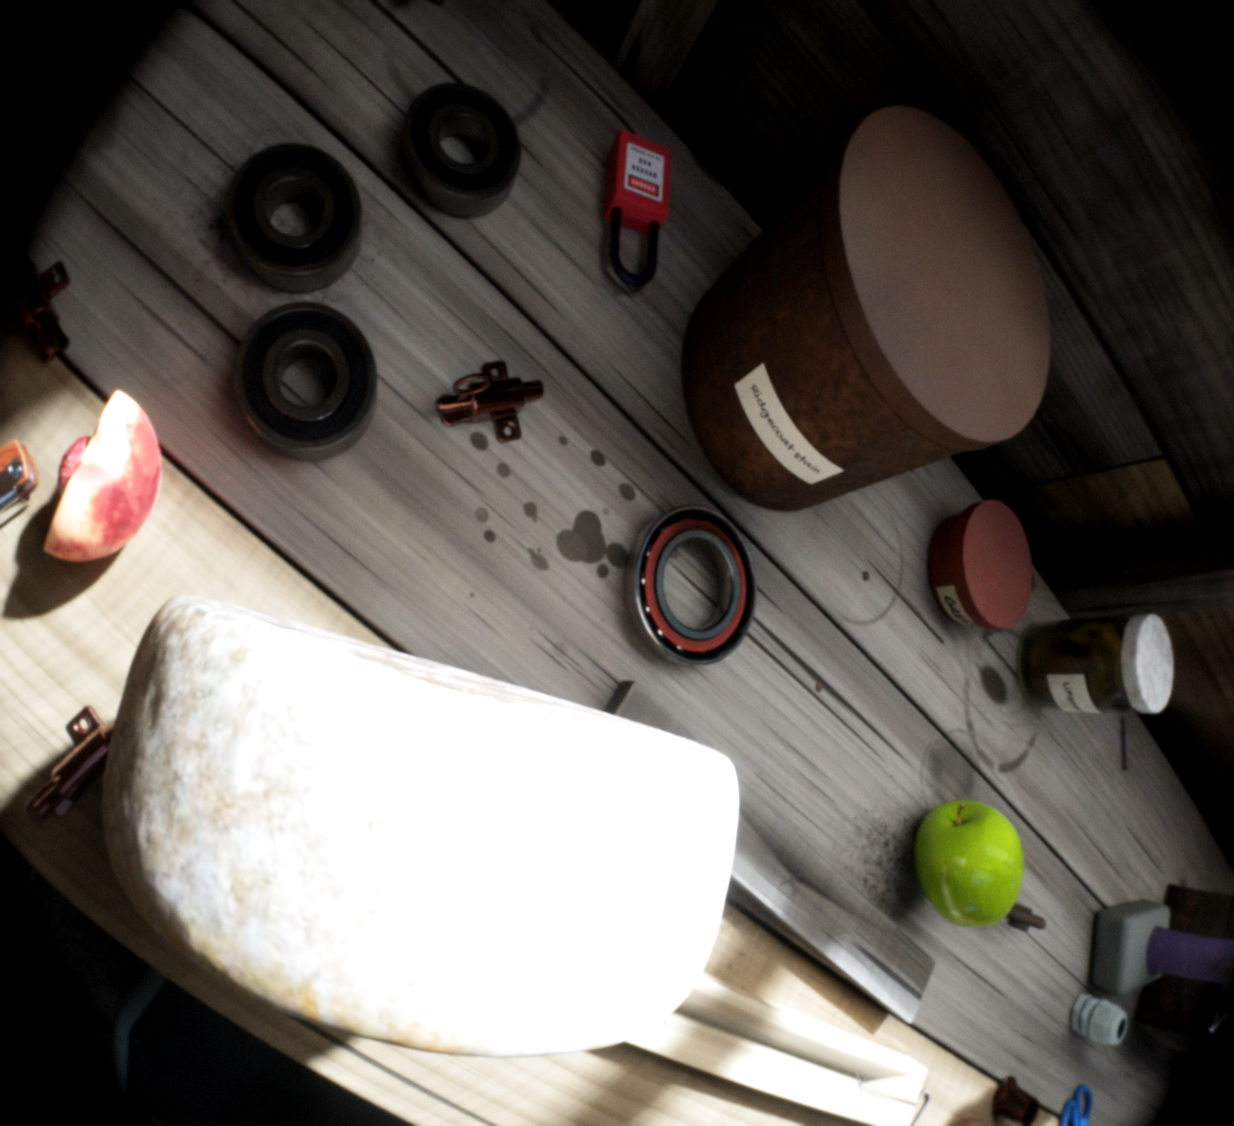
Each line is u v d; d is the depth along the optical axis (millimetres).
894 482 490
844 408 306
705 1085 376
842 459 340
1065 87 312
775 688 424
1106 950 540
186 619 144
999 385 300
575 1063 344
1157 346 393
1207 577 445
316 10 334
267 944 116
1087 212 360
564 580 369
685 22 368
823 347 293
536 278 379
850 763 446
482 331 362
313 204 324
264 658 130
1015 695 532
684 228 429
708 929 179
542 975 129
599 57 414
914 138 294
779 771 420
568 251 390
